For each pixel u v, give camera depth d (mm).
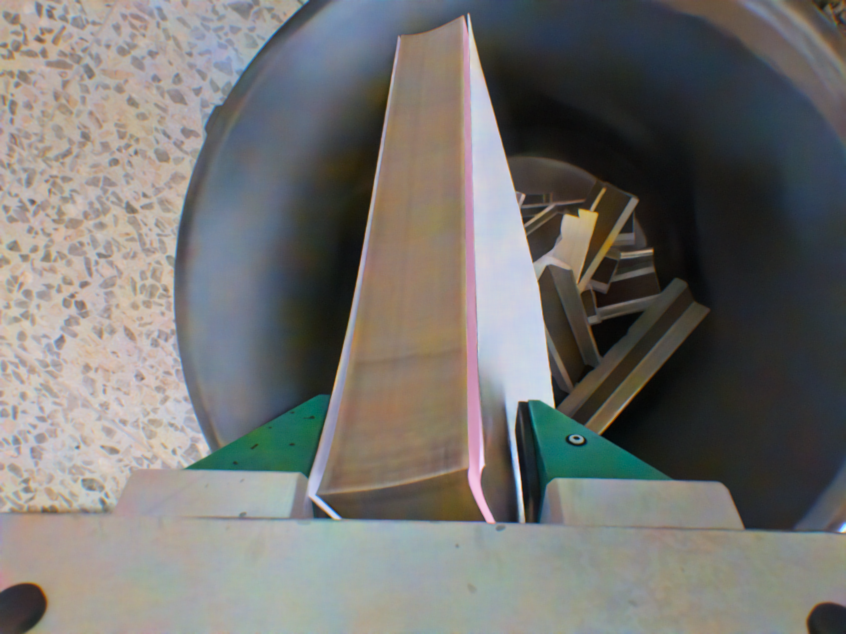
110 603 81
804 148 337
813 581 84
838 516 308
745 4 300
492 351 142
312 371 436
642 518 104
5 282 612
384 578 84
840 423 325
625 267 511
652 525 103
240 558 86
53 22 587
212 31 571
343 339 493
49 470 622
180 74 578
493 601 82
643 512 105
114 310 602
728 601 82
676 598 82
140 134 586
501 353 154
